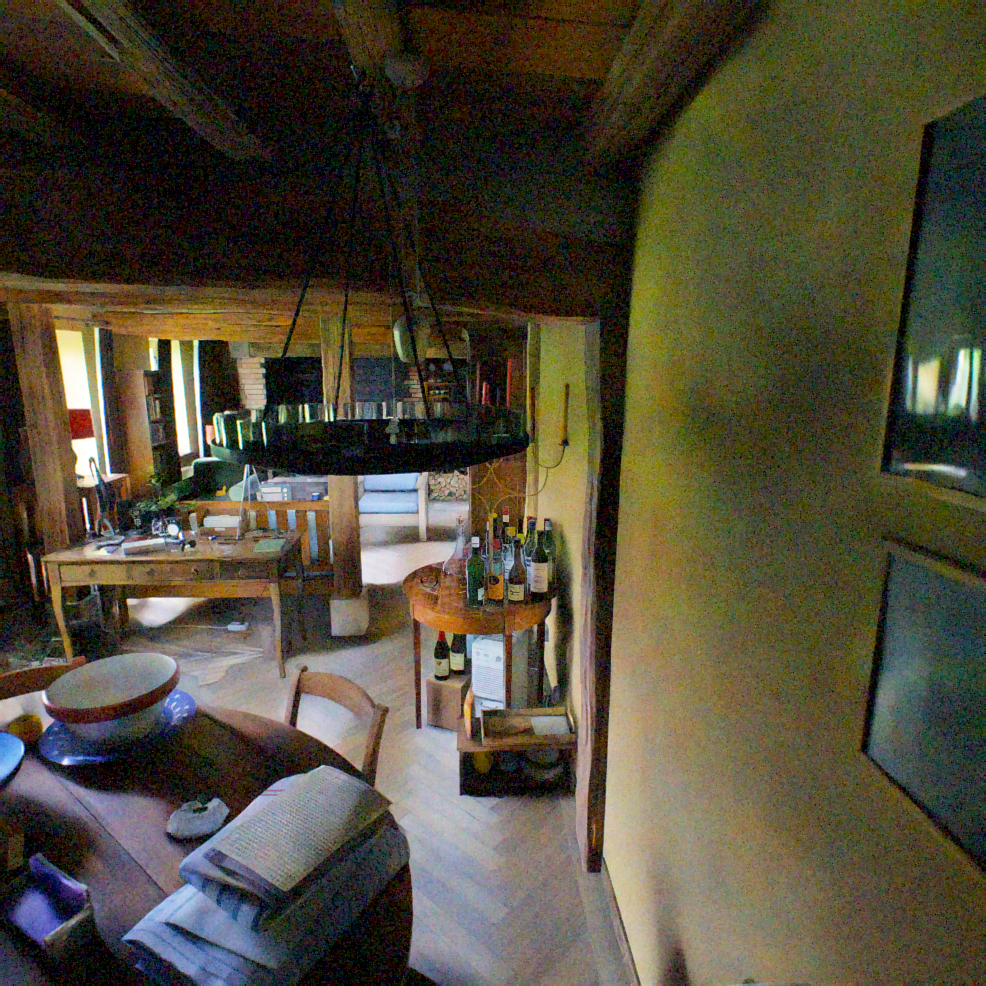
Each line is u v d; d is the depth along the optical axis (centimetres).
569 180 180.5
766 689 101.8
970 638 59.2
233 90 149.3
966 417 59.6
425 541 650.8
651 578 164.1
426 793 268.3
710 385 123.8
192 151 185.1
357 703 176.9
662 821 156.5
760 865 104.4
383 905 124.5
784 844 96.4
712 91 121.6
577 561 271.8
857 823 78.3
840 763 81.8
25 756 171.8
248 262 187.9
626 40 126.5
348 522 411.3
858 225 77.1
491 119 175.1
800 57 90.0
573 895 216.8
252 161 178.1
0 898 119.7
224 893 113.2
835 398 82.2
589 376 201.7
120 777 163.1
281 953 105.2
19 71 155.8
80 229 186.0
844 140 79.8
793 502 92.9
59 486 398.8
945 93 63.1
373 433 170.5
